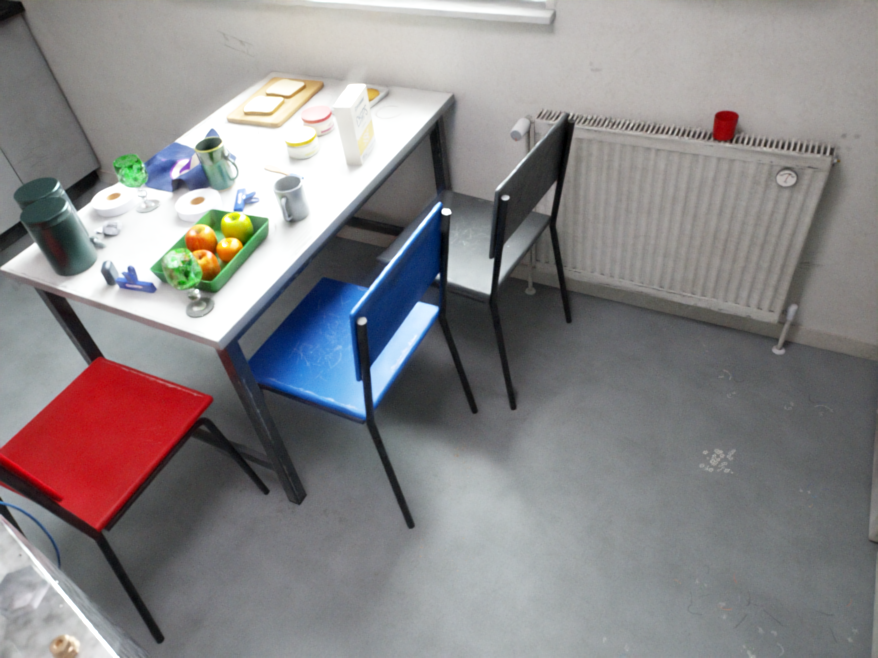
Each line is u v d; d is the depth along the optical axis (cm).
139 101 300.0
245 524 199.1
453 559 184.0
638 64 188.8
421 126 206.0
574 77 199.8
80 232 167.6
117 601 186.5
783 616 164.3
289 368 178.9
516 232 210.1
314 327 189.3
